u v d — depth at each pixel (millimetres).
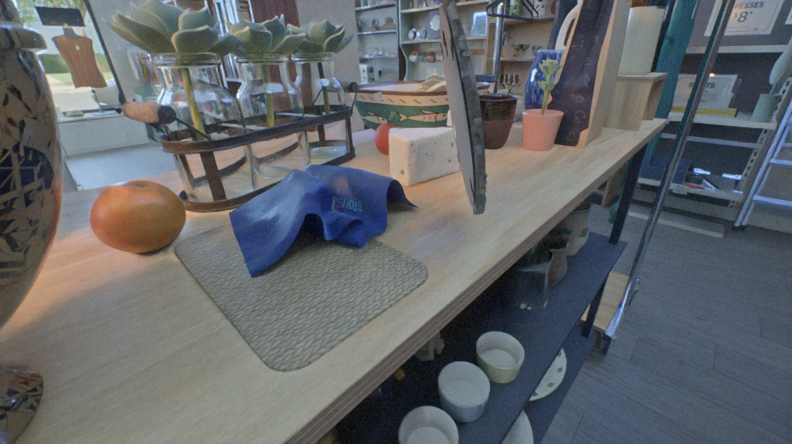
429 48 3754
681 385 1266
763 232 2305
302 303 242
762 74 2119
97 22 4886
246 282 266
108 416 171
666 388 1256
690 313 1611
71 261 304
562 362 1089
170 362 200
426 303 244
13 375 179
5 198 117
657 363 1357
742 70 2173
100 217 278
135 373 194
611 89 640
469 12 3296
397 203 409
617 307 1434
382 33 4140
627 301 1435
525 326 728
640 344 1446
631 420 1150
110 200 280
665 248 2143
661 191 1213
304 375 190
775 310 1618
